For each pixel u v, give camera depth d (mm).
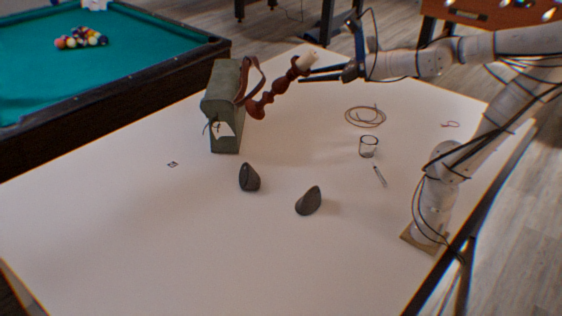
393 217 1384
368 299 1136
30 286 1145
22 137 1750
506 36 936
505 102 983
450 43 1030
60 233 1297
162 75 2176
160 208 1393
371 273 1204
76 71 2216
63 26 2718
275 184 1502
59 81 2124
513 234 2385
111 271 1190
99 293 1132
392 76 1084
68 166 1556
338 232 1326
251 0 4988
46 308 1093
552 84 866
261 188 1483
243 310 1101
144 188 1470
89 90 1975
